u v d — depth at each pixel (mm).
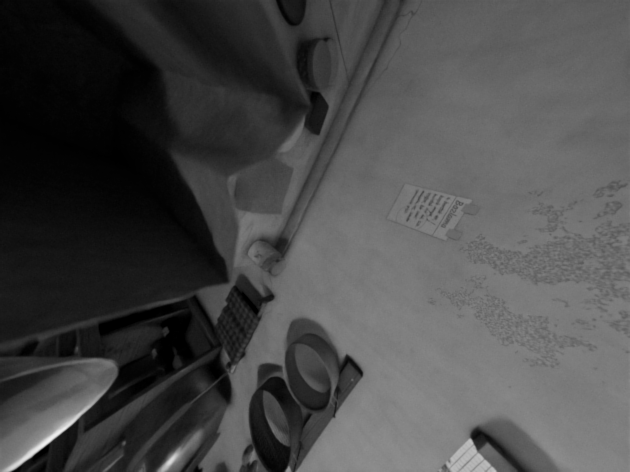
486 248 382
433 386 426
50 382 188
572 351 329
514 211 364
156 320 895
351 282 544
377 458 490
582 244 325
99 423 556
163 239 132
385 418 481
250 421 647
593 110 330
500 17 396
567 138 339
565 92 345
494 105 388
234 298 723
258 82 108
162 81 187
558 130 344
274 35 69
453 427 407
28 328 64
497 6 401
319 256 611
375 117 522
